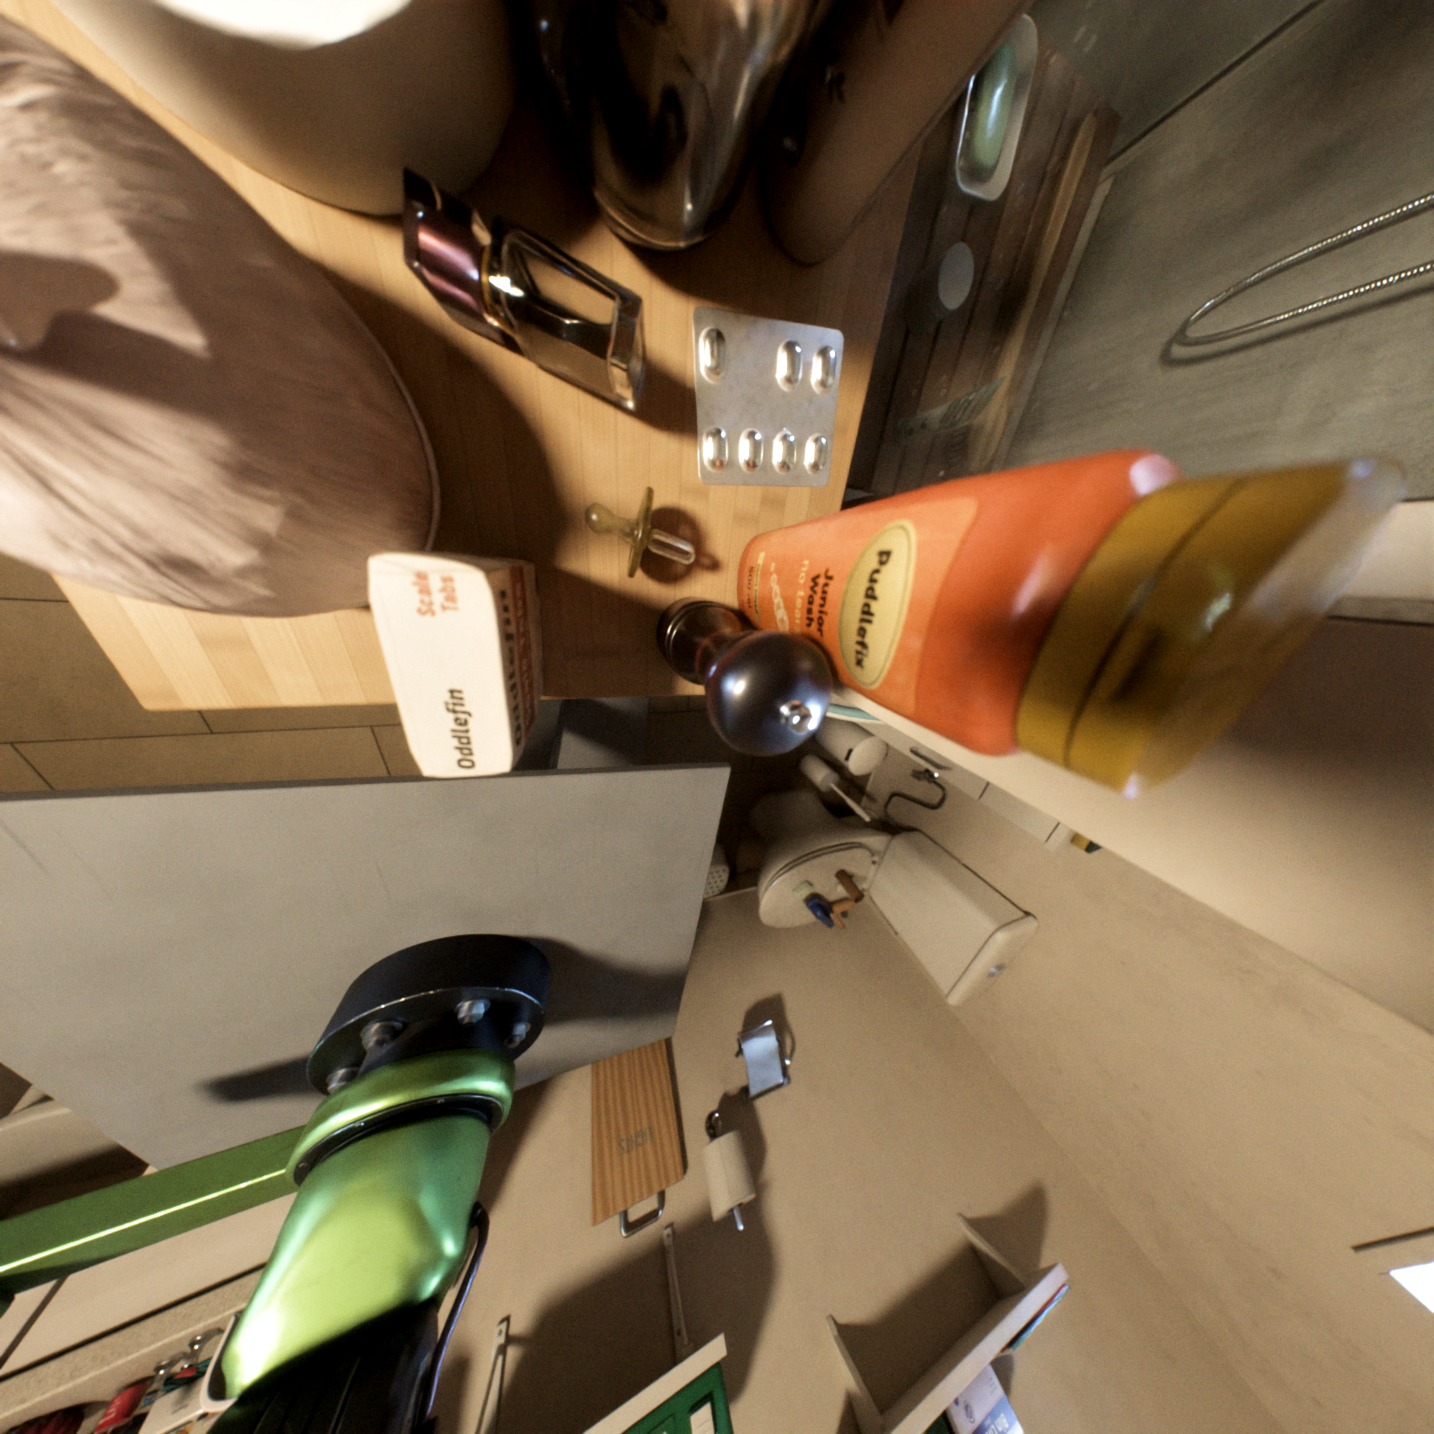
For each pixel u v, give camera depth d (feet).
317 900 0.799
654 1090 3.101
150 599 0.351
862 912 5.104
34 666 2.162
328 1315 0.570
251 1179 0.737
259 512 0.323
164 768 2.590
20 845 0.585
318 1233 0.609
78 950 0.683
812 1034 3.678
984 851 3.587
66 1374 1.330
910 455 1.761
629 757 3.842
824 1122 3.089
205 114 0.340
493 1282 2.273
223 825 0.670
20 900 0.618
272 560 0.352
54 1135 2.061
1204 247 2.137
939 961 3.533
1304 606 0.194
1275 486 0.169
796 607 0.534
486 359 0.511
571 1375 2.038
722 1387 1.727
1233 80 1.999
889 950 4.610
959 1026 3.877
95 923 0.672
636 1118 2.939
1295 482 0.165
